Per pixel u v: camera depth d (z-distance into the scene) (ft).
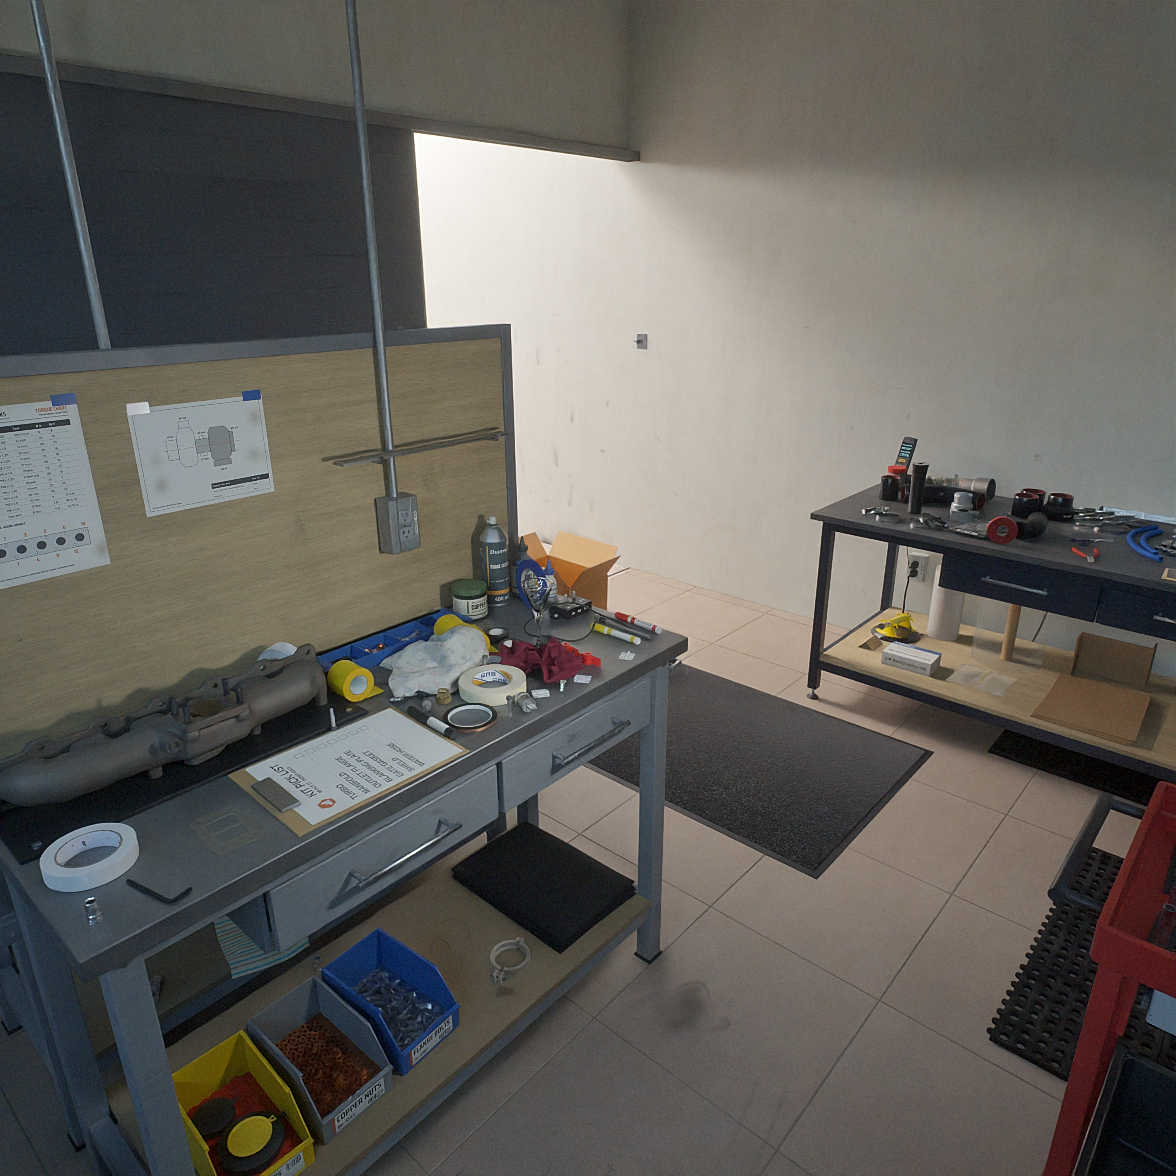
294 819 4.140
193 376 4.860
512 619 6.518
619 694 5.911
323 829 4.088
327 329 10.453
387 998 5.882
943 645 11.539
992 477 11.616
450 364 6.224
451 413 6.335
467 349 6.311
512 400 6.744
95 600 4.736
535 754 5.330
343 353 5.546
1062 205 10.251
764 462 13.904
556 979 6.136
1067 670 10.824
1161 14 9.193
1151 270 9.847
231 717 4.550
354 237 10.444
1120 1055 5.077
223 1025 5.765
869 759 10.035
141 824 4.125
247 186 9.342
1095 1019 3.831
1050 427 10.980
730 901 7.822
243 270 9.518
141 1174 4.879
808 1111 5.879
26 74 7.628
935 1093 6.006
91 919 3.482
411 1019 5.708
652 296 14.483
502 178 15.998
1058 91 9.977
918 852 8.476
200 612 5.214
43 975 4.731
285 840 4.010
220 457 5.085
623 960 7.158
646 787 6.574
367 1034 5.345
